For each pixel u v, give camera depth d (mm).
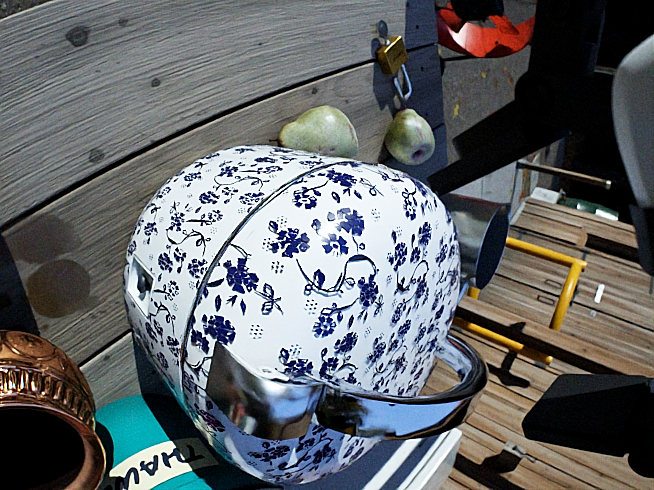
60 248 255
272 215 187
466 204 514
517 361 2504
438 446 1530
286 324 162
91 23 223
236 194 213
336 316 172
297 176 211
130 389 333
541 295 2927
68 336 274
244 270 170
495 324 1621
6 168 209
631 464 68
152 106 283
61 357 205
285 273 165
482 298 3153
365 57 451
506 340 2363
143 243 241
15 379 161
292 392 143
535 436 98
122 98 262
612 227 3489
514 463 1767
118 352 316
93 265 281
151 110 284
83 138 248
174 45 279
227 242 186
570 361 1366
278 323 160
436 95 600
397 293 206
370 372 209
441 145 656
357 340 189
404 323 219
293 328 162
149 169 298
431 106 597
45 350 195
